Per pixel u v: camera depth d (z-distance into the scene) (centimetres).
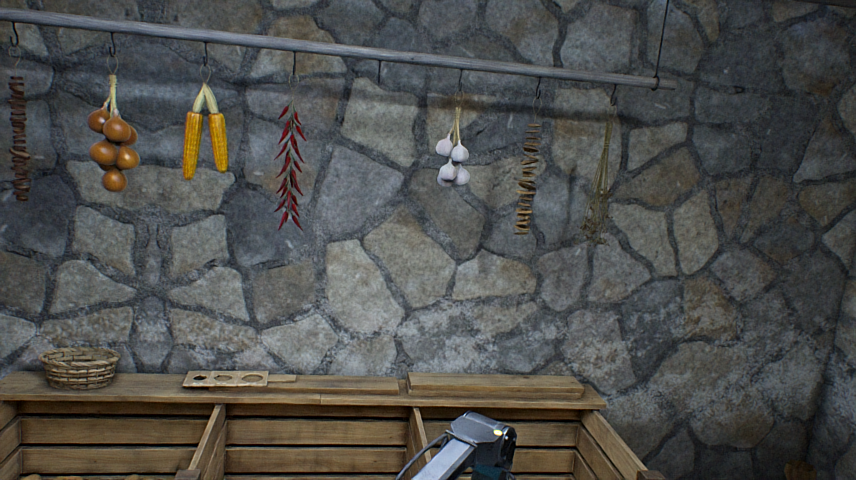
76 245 203.4
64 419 206.1
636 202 227.8
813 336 250.2
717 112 224.4
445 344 228.3
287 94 202.7
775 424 256.4
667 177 227.1
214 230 208.4
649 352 241.1
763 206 234.8
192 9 193.7
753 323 244.8
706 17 216.9
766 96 226.1
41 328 207.6
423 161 213.7
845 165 236.2
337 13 199.6
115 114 153.9
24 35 188.6
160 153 201.2
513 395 218.7
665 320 239.2
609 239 229.1
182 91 198.2
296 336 220.0
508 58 210.3
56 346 209.4
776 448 258.6
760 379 250.9
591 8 210.9
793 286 243.9
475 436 95.5
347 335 222.8
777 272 241.9
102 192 201.0
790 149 231.5
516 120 215.0
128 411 208.5
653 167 225.8
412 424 212.2
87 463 210.2
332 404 218.2
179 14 193.4
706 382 247.2
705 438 252.7
